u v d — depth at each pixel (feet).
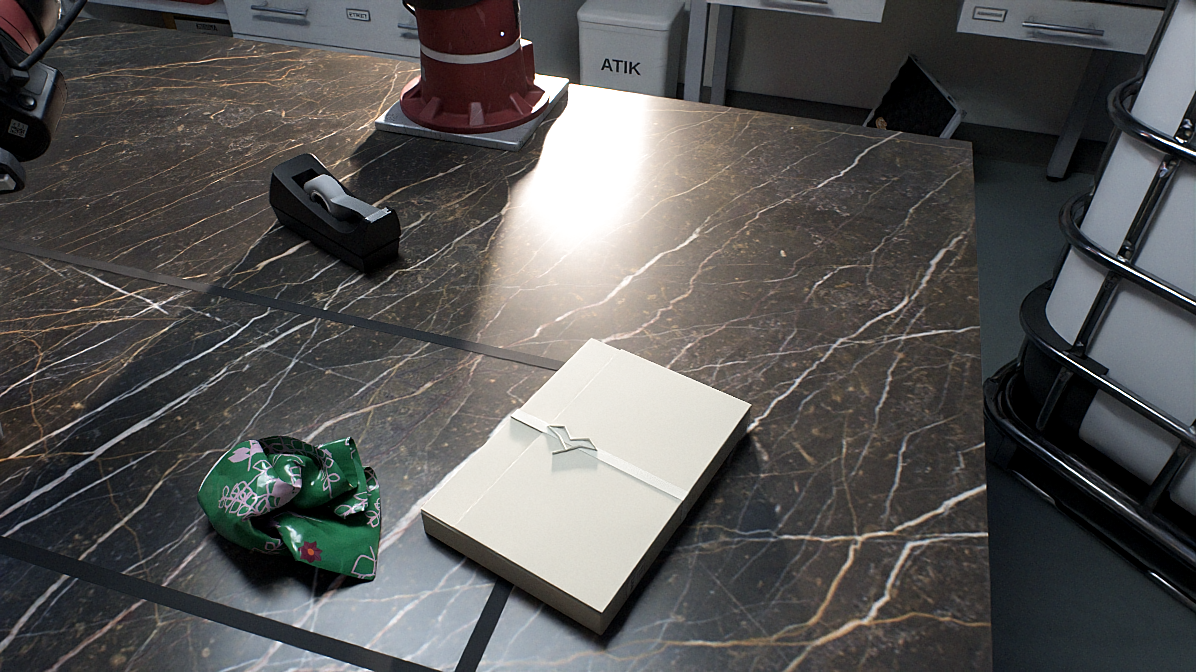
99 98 4.055
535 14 7.781
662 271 3.032
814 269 3.048
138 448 2.383
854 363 2.673
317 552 2.028
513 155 3.657
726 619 1.996
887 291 2.954
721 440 2.292
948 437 2.438
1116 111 4.279
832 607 2.022
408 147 3.705
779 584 2.069
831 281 2.995
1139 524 4.916
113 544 2.140
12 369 2.623
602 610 1.903
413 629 1.971
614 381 2.462
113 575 2.071
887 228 3.252
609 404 2.391
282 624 1.976
